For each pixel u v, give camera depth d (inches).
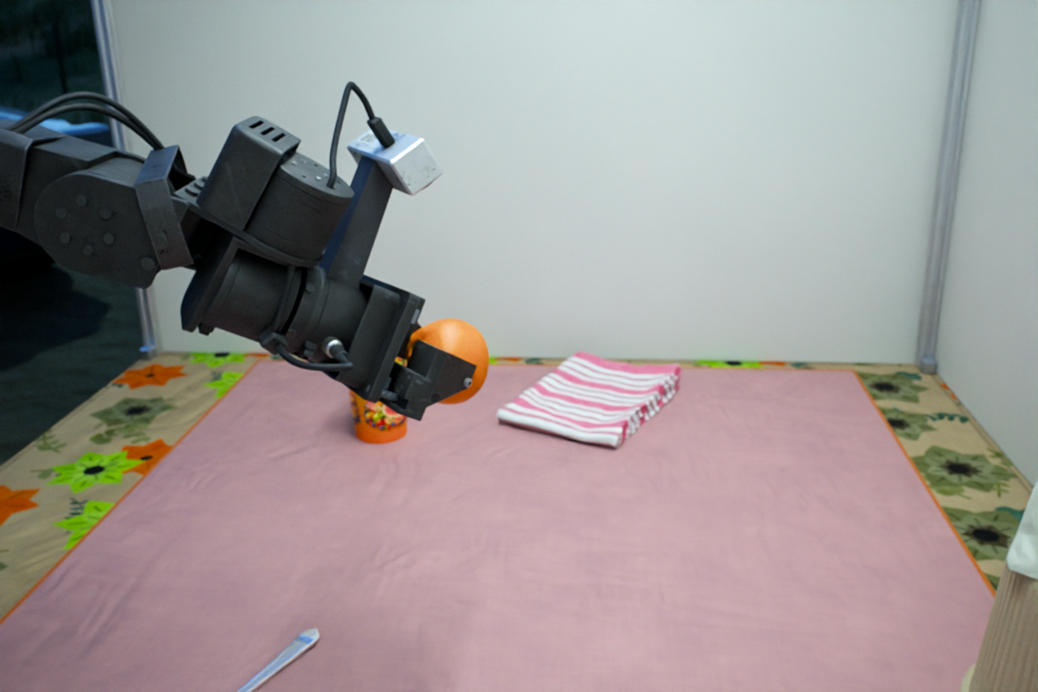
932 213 52.25
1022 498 40.32
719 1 49.76
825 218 52.89
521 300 56.12
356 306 23.35
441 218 54.97
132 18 52.93
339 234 23.47
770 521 38.90
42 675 30.78
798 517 39.15
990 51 46.50
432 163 22.28
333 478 43.14
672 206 53.48
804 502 40.29
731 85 51.07
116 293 178.46
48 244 21.28
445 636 32.27
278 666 30.62
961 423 47.41
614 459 44.38
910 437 46.03
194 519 39.94
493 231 54.93
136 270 21.51
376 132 22.61
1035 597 24.26
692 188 53.05
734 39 50.30
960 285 50.09
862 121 51.03
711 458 44.29
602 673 30.35
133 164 22.65
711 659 30.89
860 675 30.03
